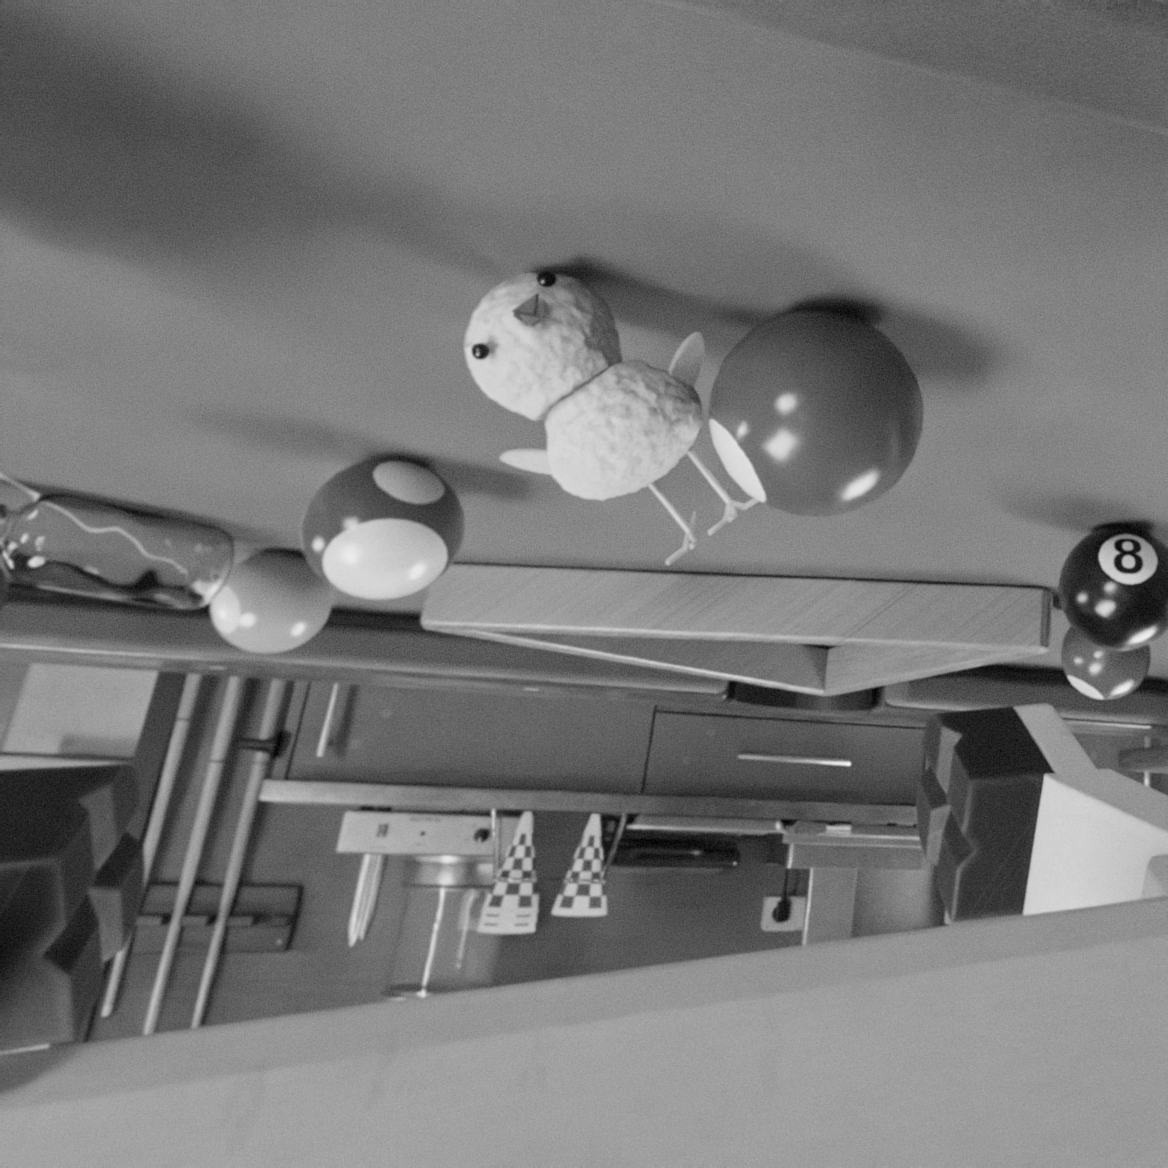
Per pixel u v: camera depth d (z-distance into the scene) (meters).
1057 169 0.221
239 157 0.227
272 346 0.322
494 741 1.982
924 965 0.081
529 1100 0.066
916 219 0.241
